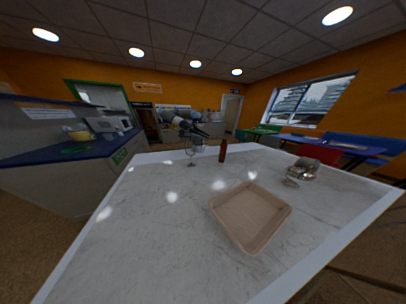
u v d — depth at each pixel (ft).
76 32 4.512
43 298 0.542
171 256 0.706
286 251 0.740
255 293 0.564
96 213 1.003
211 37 4.689
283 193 1.290
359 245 2.489
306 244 0.782
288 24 3.958
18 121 2.152
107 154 2.111
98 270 0.639
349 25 3.976
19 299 1.711
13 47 5.613
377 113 5.005
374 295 1.796
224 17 3.720
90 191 2.498
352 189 1.378
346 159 5.258
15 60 5.952
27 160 1.802
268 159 2.274
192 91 10.137
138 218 0.958
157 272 0.634
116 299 0.540
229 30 4.291
